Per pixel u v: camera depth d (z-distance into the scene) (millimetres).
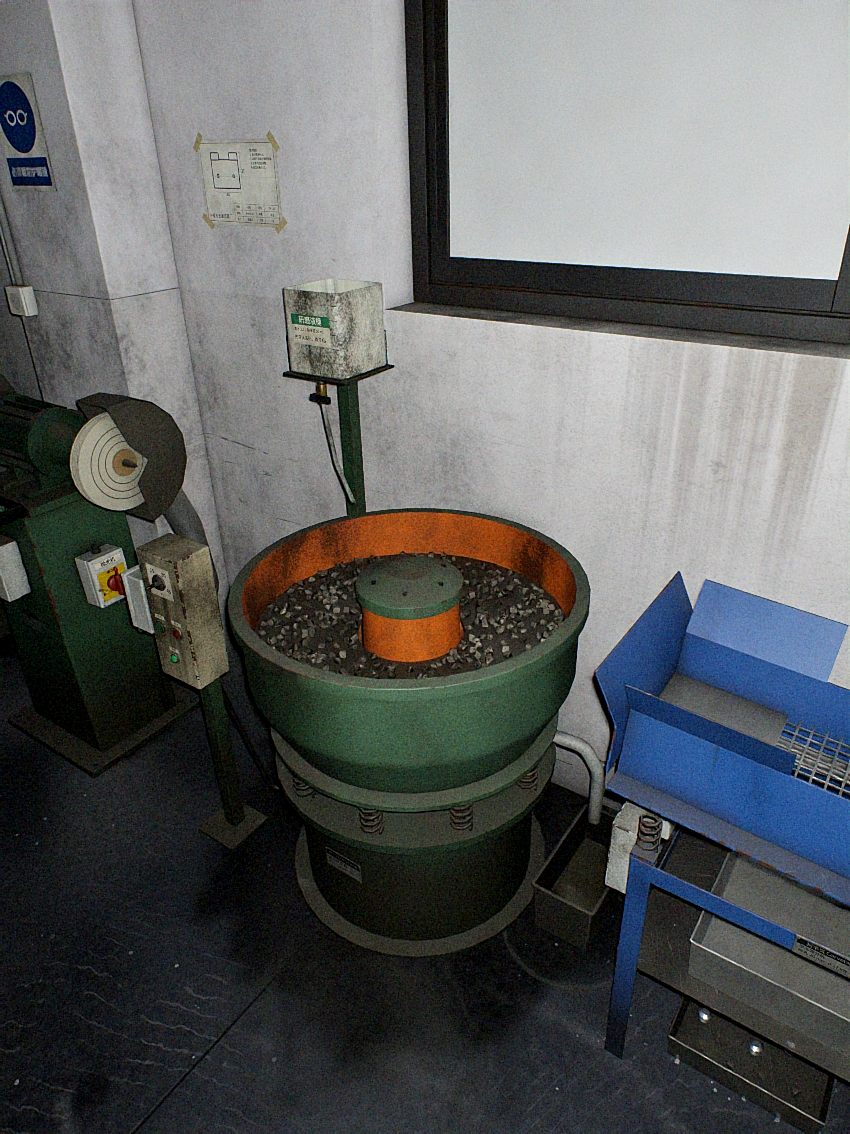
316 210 2004
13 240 2384
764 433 1593
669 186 1638
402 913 1836
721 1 1460
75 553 2265
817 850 1225
